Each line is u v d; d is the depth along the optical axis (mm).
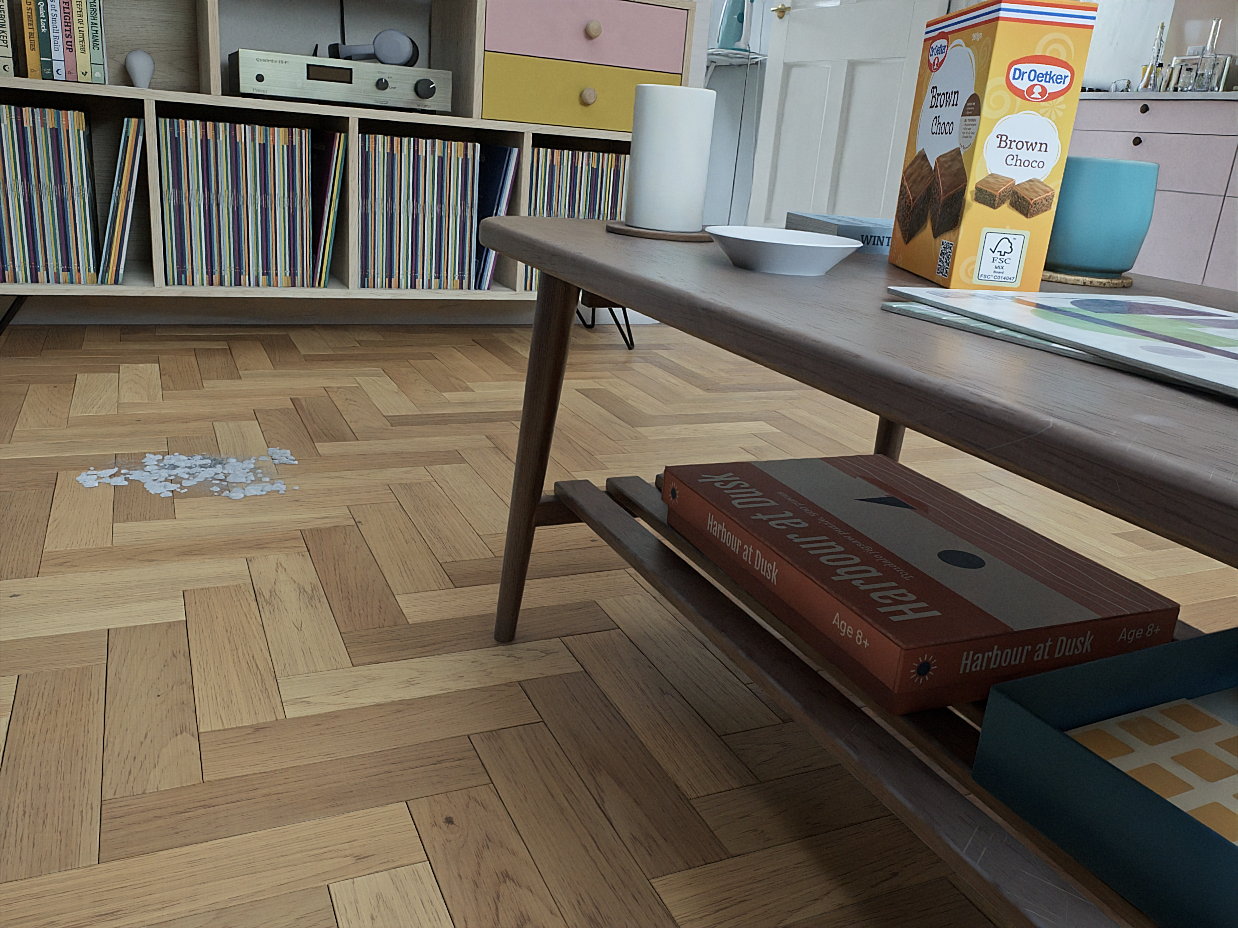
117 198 1879
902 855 753
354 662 953
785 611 724
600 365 2277
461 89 2152
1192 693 642
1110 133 4789
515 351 2345
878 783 557
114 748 797
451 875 694
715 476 873
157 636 969
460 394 1930
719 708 929
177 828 716
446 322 2591
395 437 1636
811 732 613
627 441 1724
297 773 787
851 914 690
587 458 1614
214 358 2039
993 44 615
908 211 758
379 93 2035
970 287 659
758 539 748
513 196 2231
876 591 668
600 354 2392
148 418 1623
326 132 2096
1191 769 548
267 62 1932
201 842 705
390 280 2145
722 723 905
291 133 1975
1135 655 598
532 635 1033
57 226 1857
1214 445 319
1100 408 357
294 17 2238
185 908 646
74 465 1391
